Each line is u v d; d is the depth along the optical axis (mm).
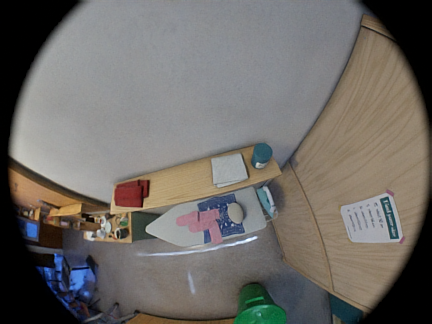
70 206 500
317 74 251
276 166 471
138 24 97
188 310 932
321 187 529
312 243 623
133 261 1347
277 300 912
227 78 248
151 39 131
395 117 102
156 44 143
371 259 154
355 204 303
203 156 520
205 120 350
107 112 217
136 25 97
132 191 456
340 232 379
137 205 443
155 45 144
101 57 112
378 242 150
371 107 179
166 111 285
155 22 106
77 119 181
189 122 341
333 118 364
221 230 845
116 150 337
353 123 273
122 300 875
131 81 186
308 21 117
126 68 158
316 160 540
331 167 439
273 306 550
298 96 329
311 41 162
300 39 163
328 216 479
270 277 1136
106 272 1148
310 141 556
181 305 979
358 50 126
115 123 254
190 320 819
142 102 239
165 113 289
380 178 187
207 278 1229
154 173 521
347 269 267
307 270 652
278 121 428
